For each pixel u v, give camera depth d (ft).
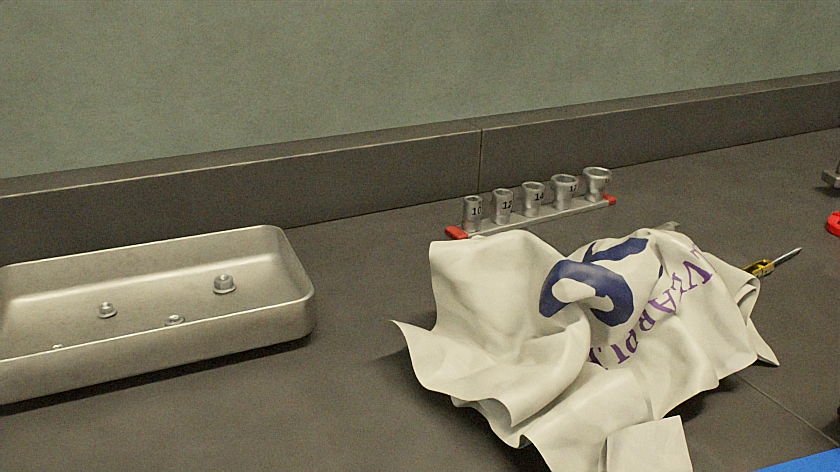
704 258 1.305
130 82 1.713
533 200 1.979
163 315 1.474
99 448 1.158
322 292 1.639
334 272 1.730
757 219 2.081
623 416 1.052
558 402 1.213
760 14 2.655
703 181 2.367
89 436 1.184
